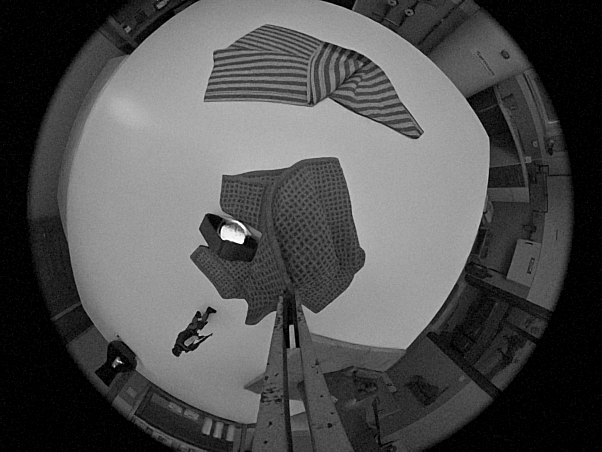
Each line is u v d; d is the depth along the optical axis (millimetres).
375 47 187
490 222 1134
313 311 192
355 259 156
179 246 184
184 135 175
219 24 154
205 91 172
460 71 413
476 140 222
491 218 1112
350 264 159
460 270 234
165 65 153
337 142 193
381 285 211
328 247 146
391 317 219
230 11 149
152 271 180
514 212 755
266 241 110
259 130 185
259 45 170
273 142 187
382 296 213
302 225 143
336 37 180
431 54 548
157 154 172
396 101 180
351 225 169
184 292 187
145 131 165
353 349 200
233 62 167
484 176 230
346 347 199
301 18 170
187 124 174
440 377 579
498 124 615
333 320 208
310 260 136
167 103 166
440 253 220
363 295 209
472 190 224
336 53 173
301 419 411
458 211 220
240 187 168
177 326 189
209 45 161
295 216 145
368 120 195
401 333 227
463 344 1195
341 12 173
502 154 666
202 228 148
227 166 184
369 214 202
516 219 697
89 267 151
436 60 536
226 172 184
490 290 790
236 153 184
